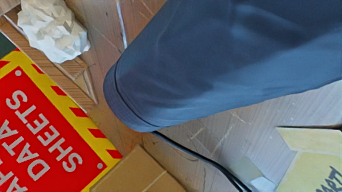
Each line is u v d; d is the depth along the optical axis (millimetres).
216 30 111
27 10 341
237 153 288
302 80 107
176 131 355
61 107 604
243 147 273
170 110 182
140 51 172
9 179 563
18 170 569
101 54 367
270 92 121
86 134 610
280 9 87
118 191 460
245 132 256
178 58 139
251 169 289
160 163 479
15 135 575
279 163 250
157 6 231
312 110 188
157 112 196
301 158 224
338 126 183
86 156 605
